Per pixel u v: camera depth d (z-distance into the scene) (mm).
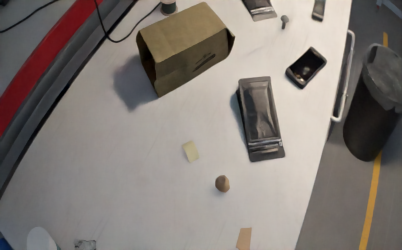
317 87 996
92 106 942
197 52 941
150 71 1011
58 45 851
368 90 1617
